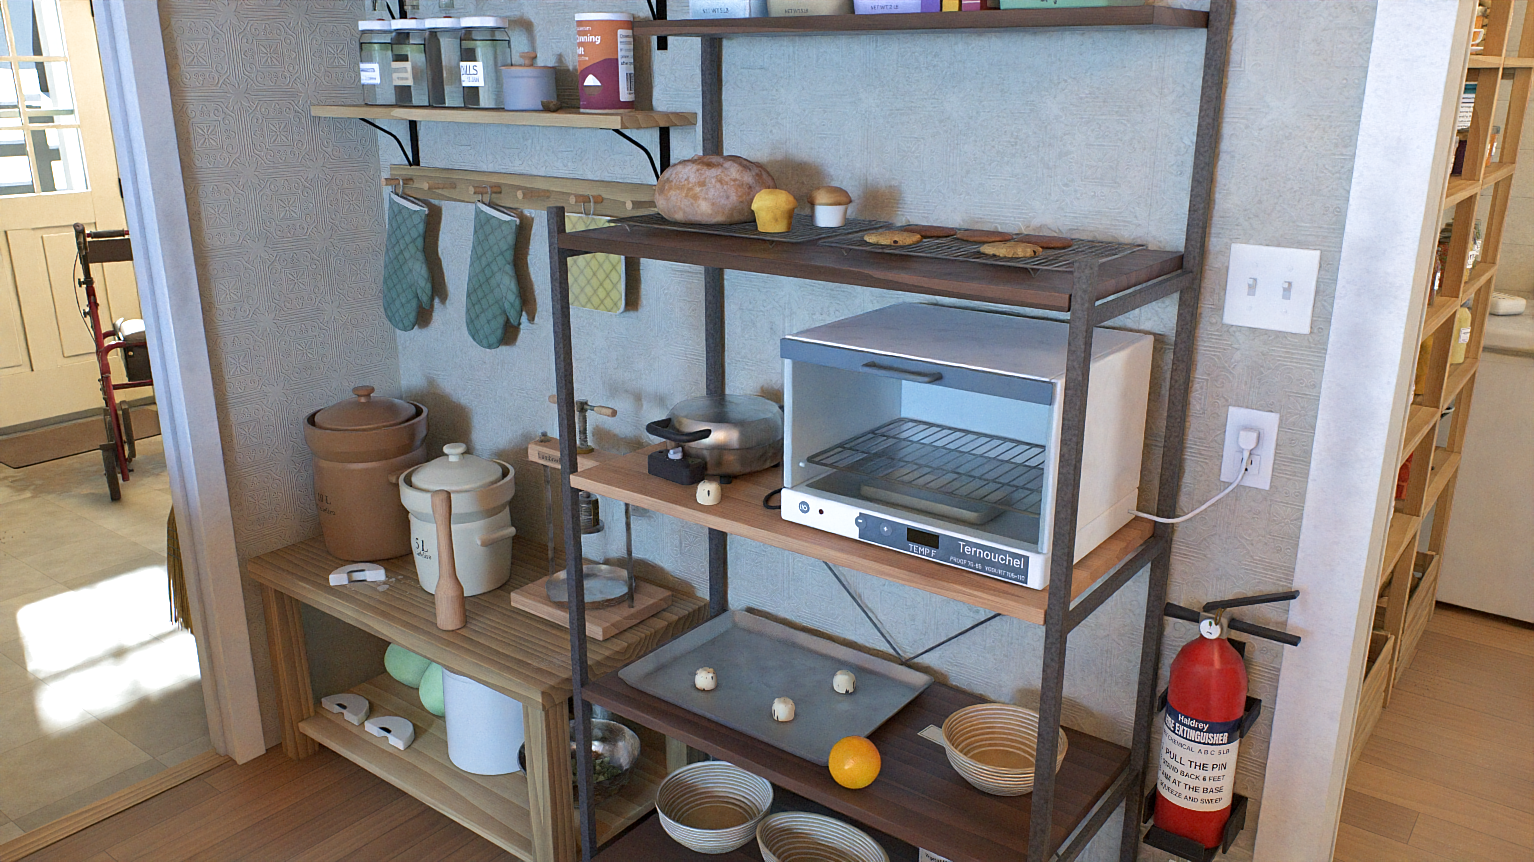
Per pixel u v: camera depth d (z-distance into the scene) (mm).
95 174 5279
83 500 4413
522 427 2675
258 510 2676
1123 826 1924
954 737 1859
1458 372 3071
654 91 2204
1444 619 3465
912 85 1877
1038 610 1482
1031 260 1499
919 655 2105
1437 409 2740
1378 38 1459
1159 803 1798
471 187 2442
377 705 2811
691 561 2444
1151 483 1792
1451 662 3215
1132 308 1476
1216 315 1673
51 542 4024
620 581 2415
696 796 2341
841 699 2047
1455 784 2669
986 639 2044
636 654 2273
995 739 1889
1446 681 3116
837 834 2181
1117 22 1433
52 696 3041
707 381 2247
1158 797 1800
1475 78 2550
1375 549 1685
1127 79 1670
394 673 2853
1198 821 1753
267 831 2505
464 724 2507
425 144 2646
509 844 2313
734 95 2094
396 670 2846
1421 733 2873
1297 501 1667
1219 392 1696
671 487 1909
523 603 2356
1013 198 1819
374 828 2515
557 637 2273
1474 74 2549
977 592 1532
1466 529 3419
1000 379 1471
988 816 1731
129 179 2376
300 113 2583
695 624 2407
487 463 2458
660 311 2329
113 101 2339
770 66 2033
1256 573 1727
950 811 1743
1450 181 2581
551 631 2297
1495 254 3126
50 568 3816
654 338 2356
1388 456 1625
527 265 2535
